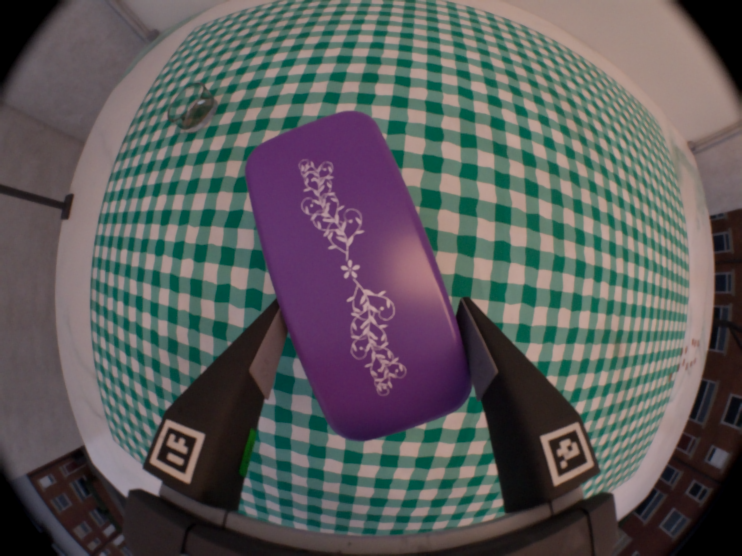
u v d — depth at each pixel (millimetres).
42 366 504
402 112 210
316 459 202
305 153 92
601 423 189
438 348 88
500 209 204
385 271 90
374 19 217
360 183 91
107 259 219
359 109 211
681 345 181
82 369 219
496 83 208
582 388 194
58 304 227
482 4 216
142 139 223
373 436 88
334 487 200
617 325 194
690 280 184
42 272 505
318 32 218
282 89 215
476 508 193
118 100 237
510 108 207
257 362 73
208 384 60
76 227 228
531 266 201
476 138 207
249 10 229
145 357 211
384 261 90
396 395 88
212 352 208
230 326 208
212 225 212
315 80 214
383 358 89
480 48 211
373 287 90
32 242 392
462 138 207
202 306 210
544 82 207
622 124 200
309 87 214
